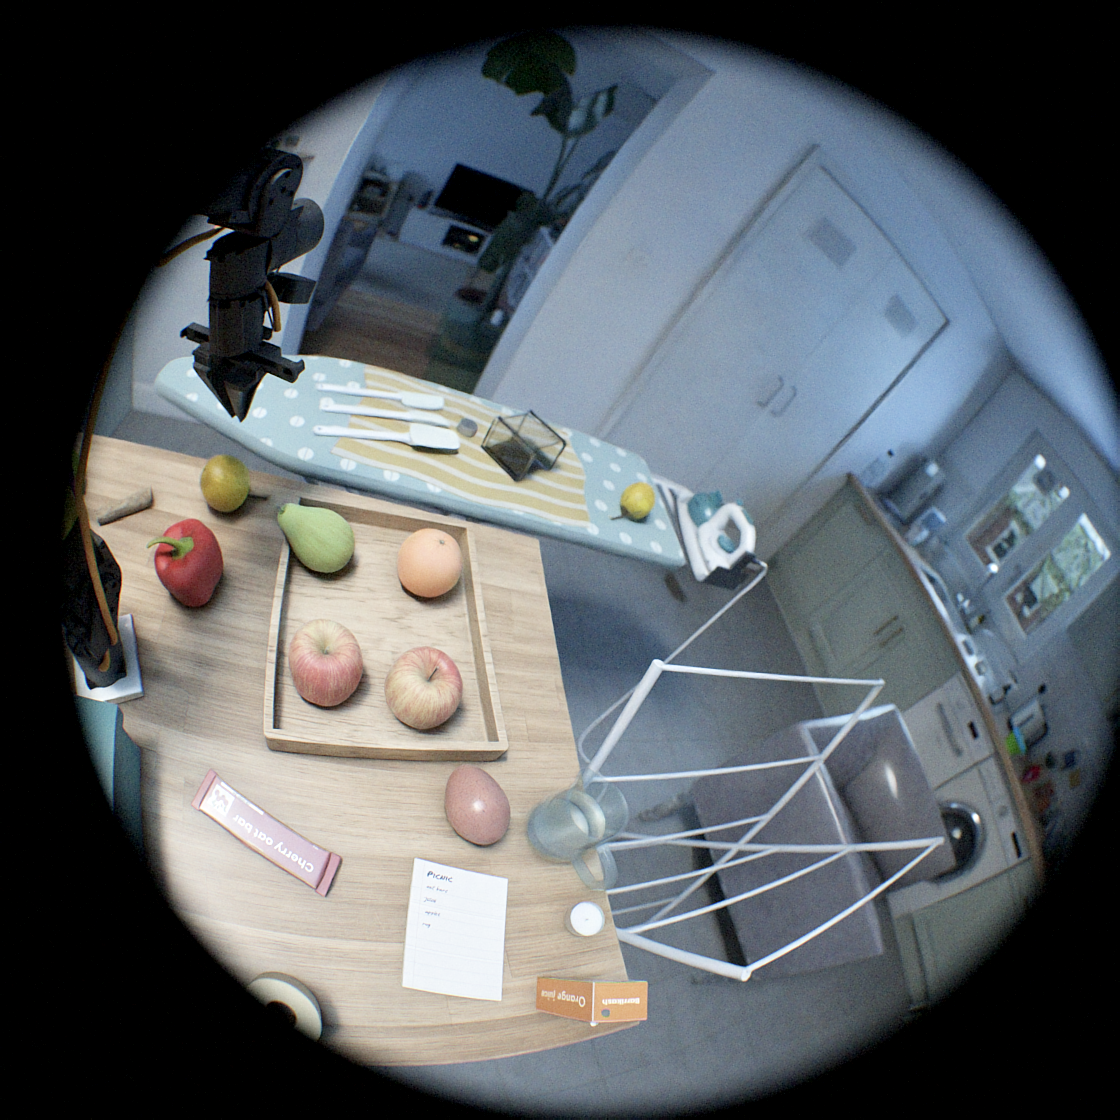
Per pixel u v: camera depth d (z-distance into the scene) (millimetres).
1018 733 1528
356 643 405
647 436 2166
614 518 935
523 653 591
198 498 438
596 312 1654
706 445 2270
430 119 3176
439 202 3897
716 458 2345
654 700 1950
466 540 614
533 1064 786
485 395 1969
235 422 569
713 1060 960
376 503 606
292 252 286
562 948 372
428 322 3011
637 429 2125
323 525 451
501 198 3964
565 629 1941
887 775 1343
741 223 1425
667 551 971
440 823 404
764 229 1434
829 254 1539
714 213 1386
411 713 412
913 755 1363
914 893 1693
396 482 693
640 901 1330
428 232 3974
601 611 2117
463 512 754
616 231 1408
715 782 1294
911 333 1875
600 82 2248
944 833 1183
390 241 3830
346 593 495
